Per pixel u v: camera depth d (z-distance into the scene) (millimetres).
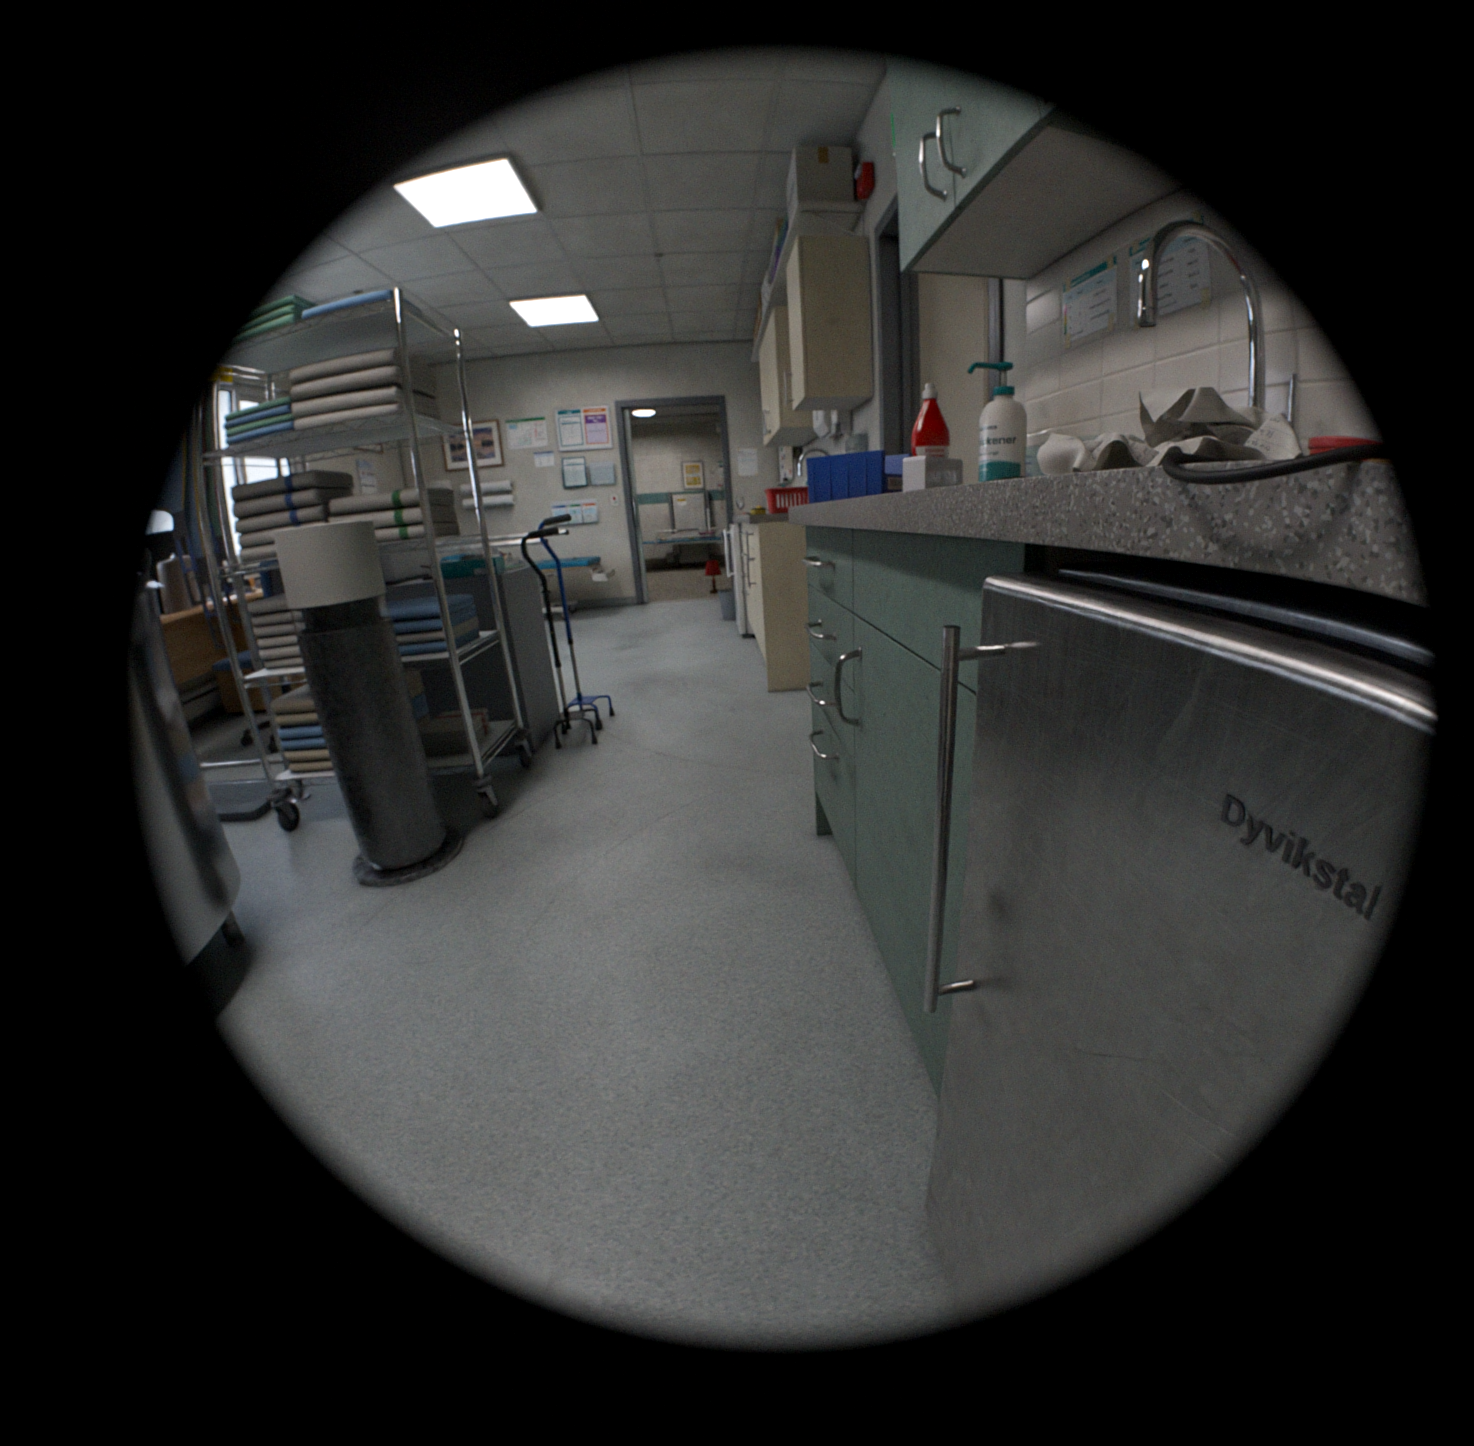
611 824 1753
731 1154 787
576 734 2524
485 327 4545
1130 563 406
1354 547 147
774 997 1084
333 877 1496
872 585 839
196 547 1629
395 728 1431
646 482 10527
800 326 2493
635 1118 846
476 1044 980
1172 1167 229
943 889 437
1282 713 181
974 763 448
